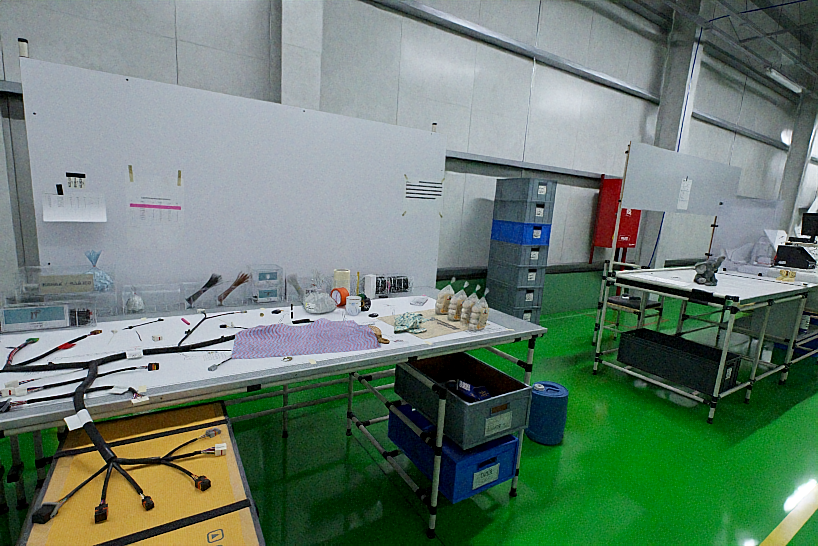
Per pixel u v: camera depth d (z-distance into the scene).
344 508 1.988
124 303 1.941
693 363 3.241
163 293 2.020
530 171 5.400
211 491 0.918
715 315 6.599
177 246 2.014
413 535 1.854
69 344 1.425
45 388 1.123
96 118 1.760
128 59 2.972
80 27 2.803
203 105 1.963
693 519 2.066
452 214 4.834
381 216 2.595
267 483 2.124
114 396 1.111
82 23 2.804
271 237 2.251
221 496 0.905
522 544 1.843
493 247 4.896
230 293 2.190
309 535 1.817
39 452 1.806
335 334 1.711
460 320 1.979
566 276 6.042
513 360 2.102
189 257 2.052
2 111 2.677
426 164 2.703
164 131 1.899
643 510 2.107
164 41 3.065
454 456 2.176
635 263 6.905
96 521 0.810
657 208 3.867
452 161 4.691
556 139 5.553
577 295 6.279
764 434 2.951
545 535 1.903
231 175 2.086
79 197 1.778
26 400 1.036
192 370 1.299
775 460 2.633
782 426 3.086
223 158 2.052
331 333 1.700
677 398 3.450
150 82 1.837
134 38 2.968
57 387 1.138
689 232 8.107
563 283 6.035
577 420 2.976
